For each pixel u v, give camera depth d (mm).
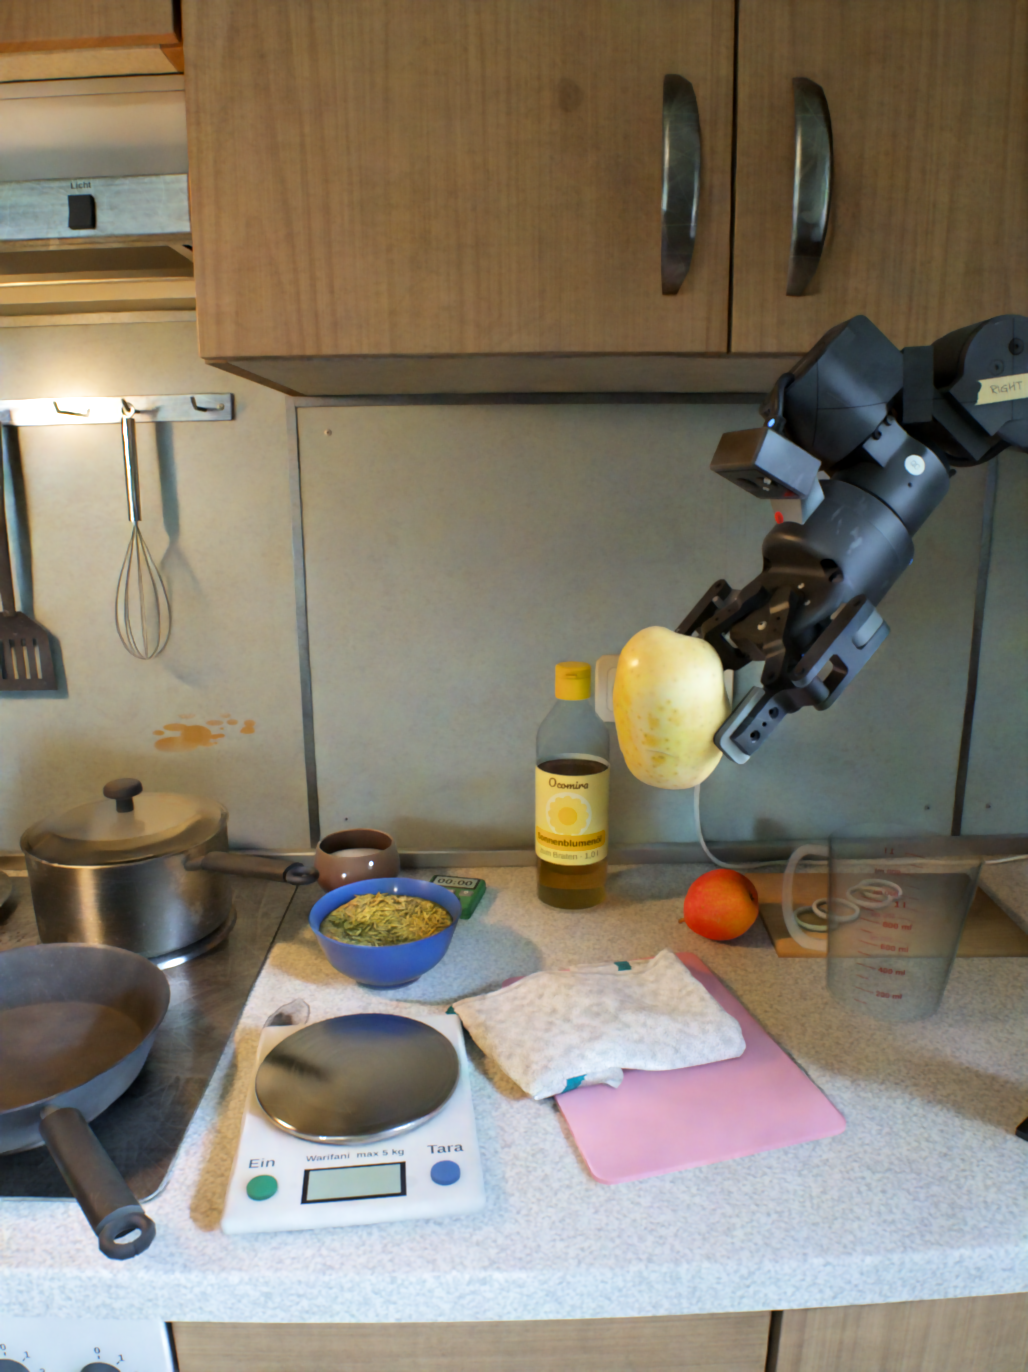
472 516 1049
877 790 1132
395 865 1021
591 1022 743
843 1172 621
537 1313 552
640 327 681
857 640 471
